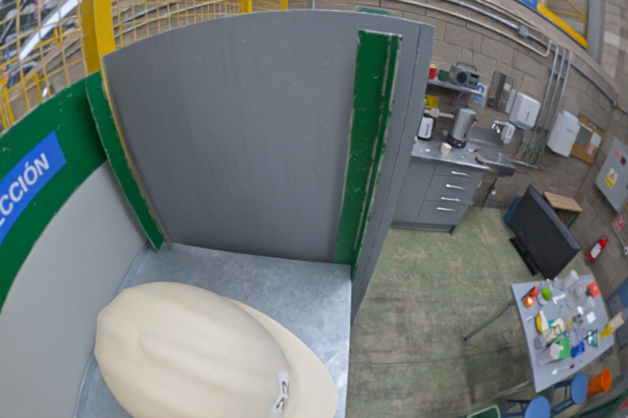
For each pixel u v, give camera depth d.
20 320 0.101
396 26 0.193
